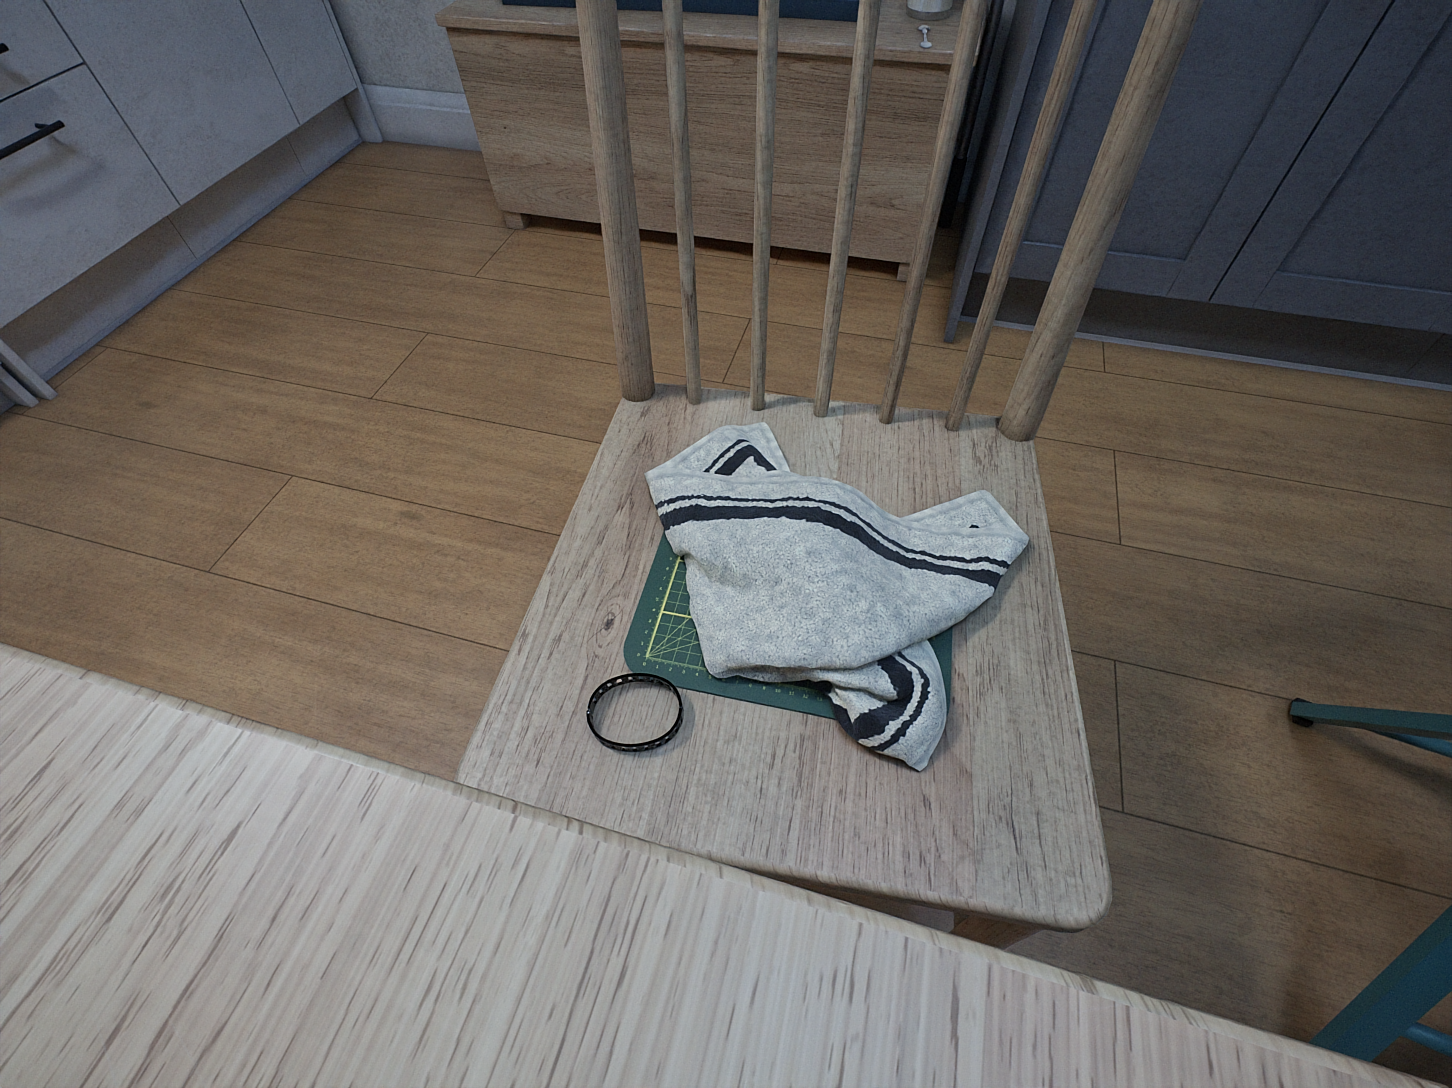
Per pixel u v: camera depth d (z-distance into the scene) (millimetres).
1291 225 1124
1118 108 456
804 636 462
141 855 167
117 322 1552
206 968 153
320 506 1215
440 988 149
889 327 1481
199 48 1540
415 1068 141
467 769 465
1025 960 150
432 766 929
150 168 1495
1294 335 1320
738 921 155
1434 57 931
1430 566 1080
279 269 1681
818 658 455
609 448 645
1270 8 939
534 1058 141
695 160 1490
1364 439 1247
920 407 1328
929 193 515
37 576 1138
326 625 1067
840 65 1276
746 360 1427
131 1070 142
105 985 151
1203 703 954
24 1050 144
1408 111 981
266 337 1517
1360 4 906
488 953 153
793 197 1493
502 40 1409
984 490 597
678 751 469
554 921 156
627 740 475
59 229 1360
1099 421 1293
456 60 1466
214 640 1056
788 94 1338
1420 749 909
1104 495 1184
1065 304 541
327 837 169
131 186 1466
